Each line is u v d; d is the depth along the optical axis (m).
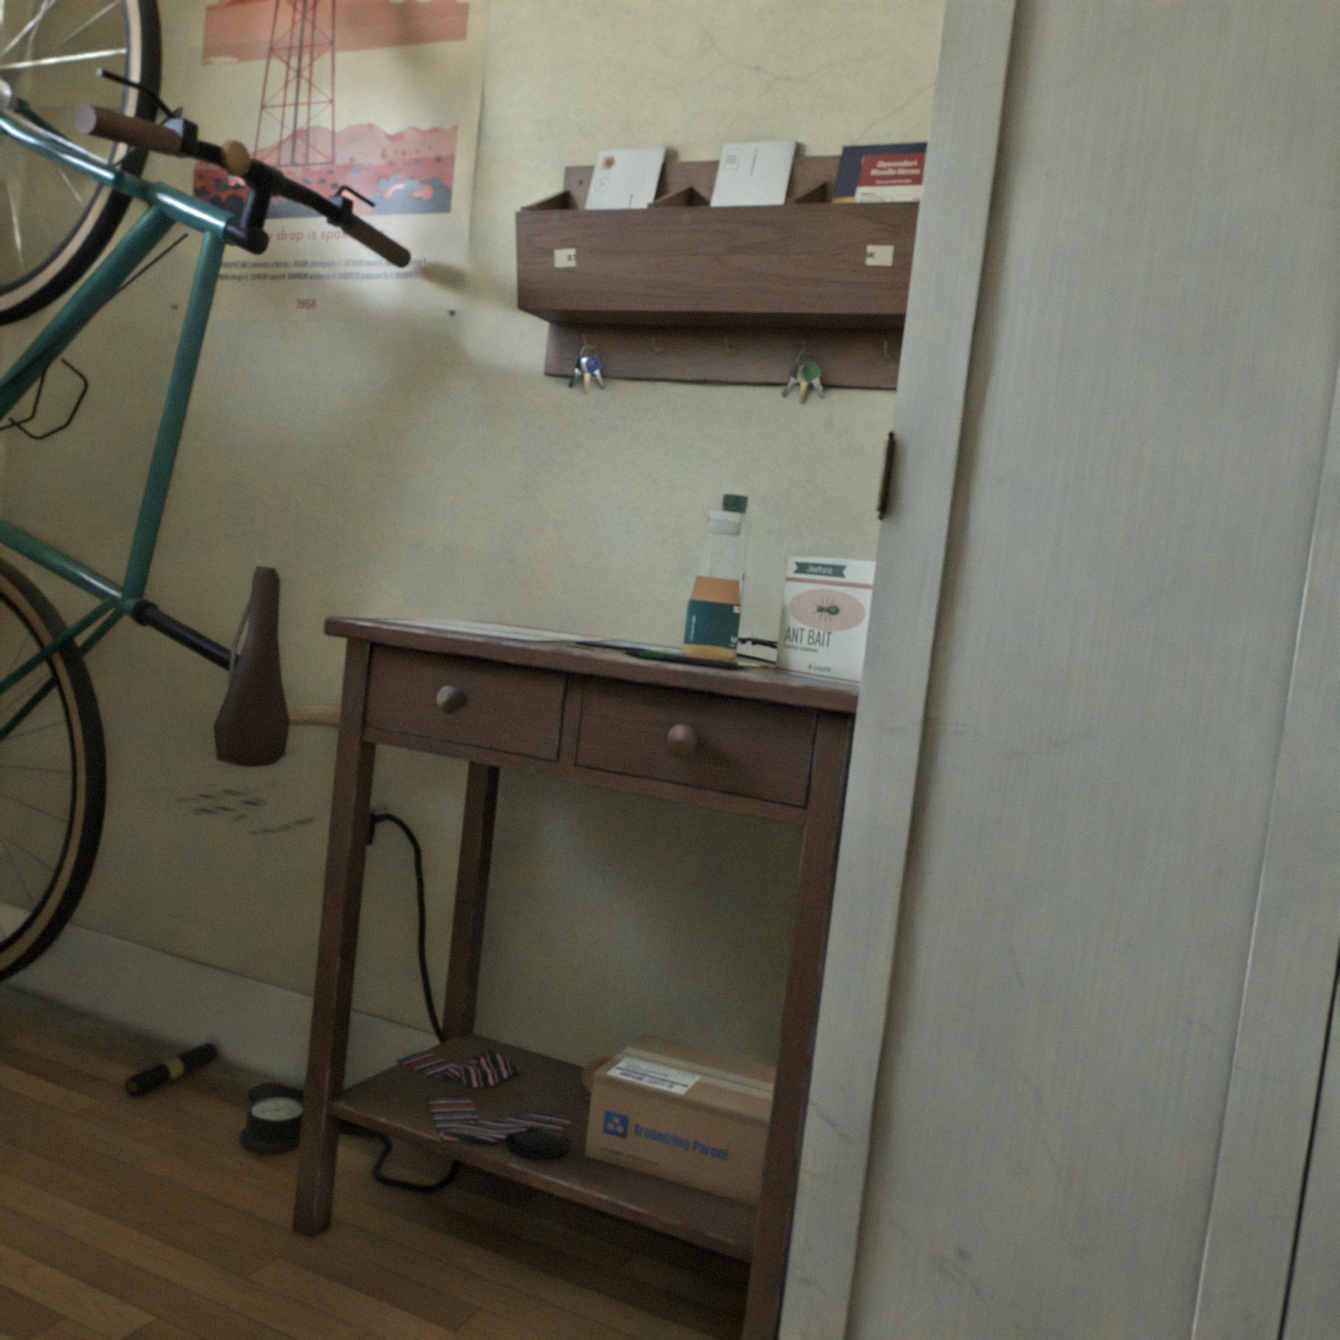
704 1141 1.486
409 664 1.543
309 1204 1.626
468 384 1.923
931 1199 1.153
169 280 2.179
